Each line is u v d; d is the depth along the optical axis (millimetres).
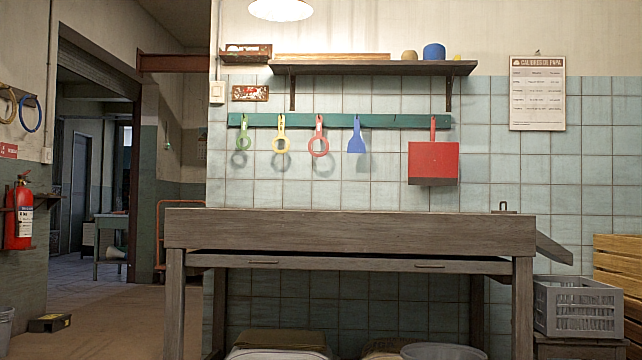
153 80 6245
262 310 2834
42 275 4067
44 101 4055
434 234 2009
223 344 2771
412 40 2857
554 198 2775
